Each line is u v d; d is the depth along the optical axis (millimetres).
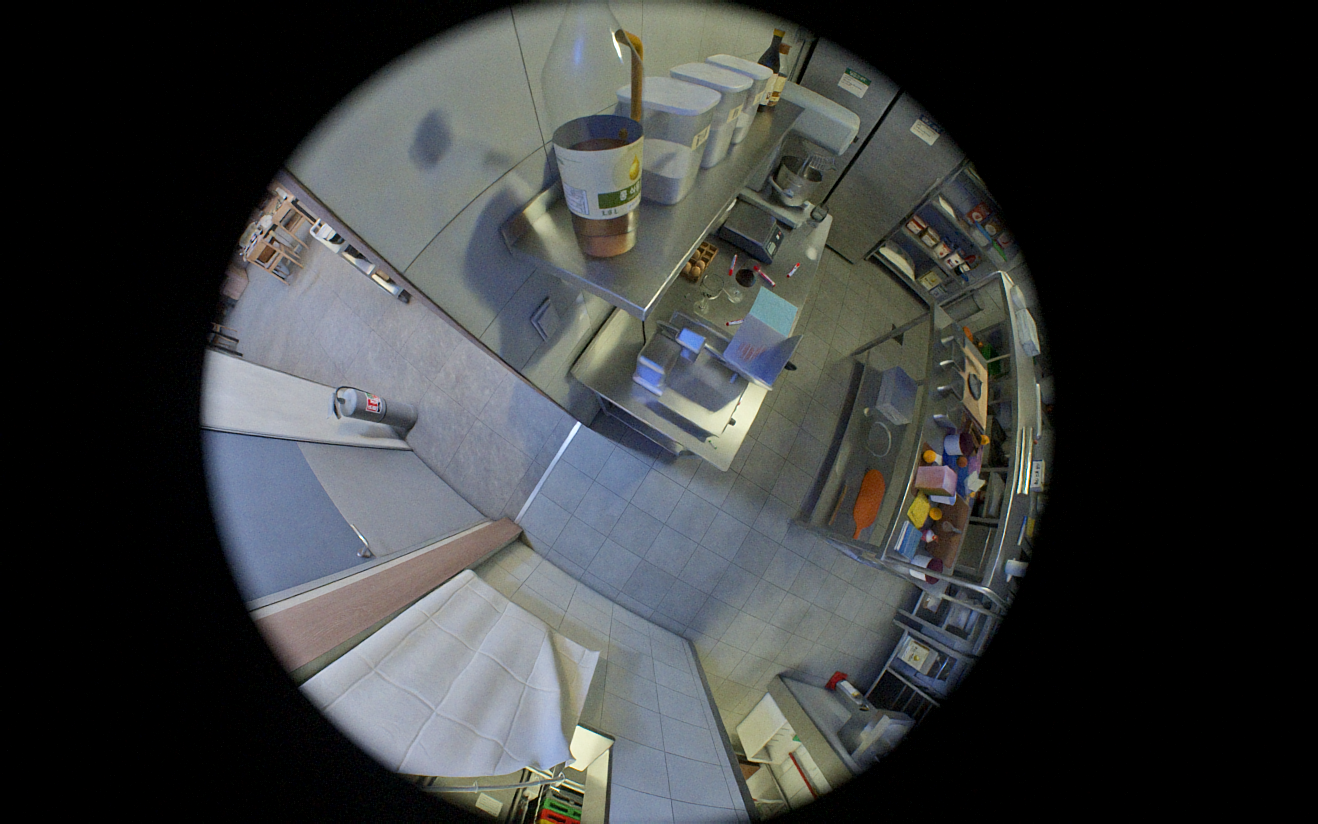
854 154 1231
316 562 523
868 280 2105
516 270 422
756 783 994
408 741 257
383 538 868
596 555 1665
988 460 1334
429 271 275
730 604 1594
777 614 1568
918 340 1992
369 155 128
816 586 1599
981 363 1014
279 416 821
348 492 911
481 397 1858
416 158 168
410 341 1952
